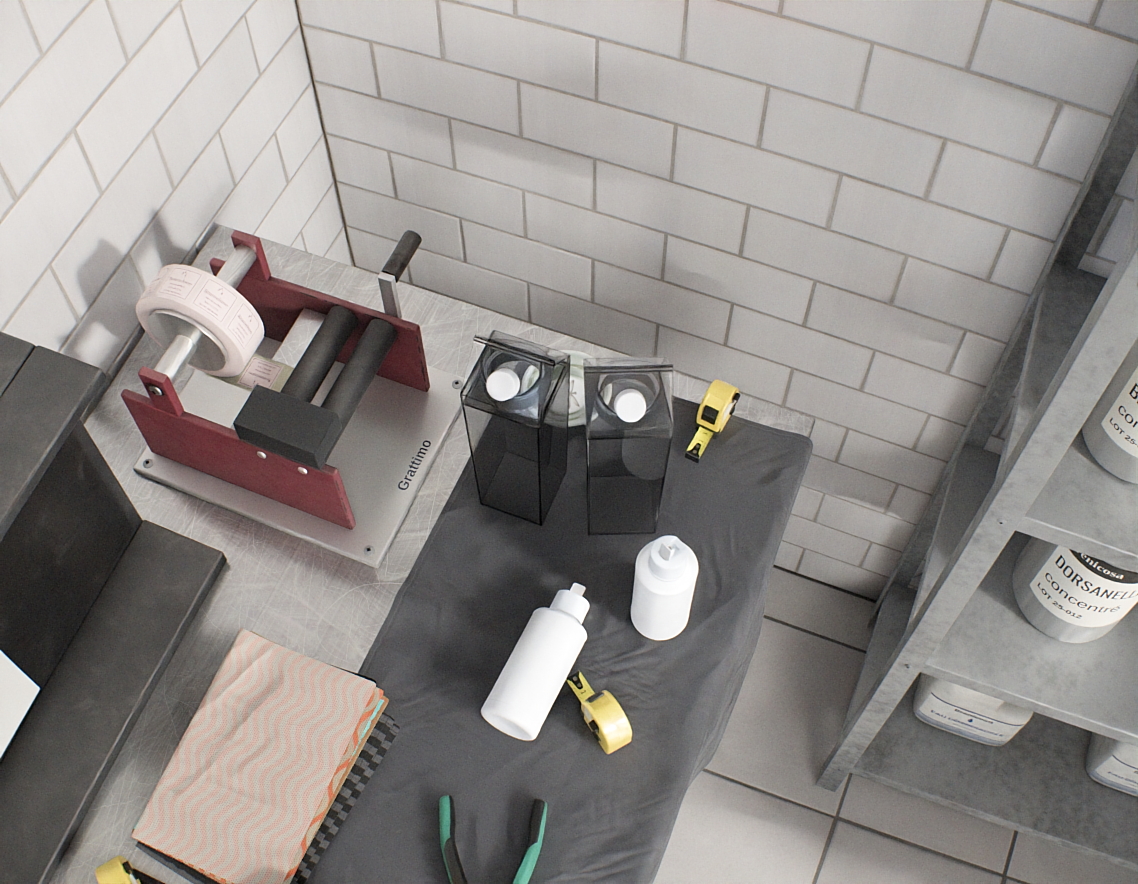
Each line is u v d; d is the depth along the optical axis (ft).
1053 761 6.334
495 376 3.642
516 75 4.911
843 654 7.157
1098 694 4.965
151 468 4.403
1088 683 4.991
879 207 4.724
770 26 4.216
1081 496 3.960
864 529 6.707
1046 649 5.073
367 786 3.849
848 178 4.668
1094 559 4.511
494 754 3.899
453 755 3.899
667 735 3.920
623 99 4.795
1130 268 2.877
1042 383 4.182
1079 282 4.400
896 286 5.056
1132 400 3.708
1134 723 4.895
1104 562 4.481
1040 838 6.213
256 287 4.391
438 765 3.882
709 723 3.959
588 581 4.193
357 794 3.823
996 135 4.200
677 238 5.362
